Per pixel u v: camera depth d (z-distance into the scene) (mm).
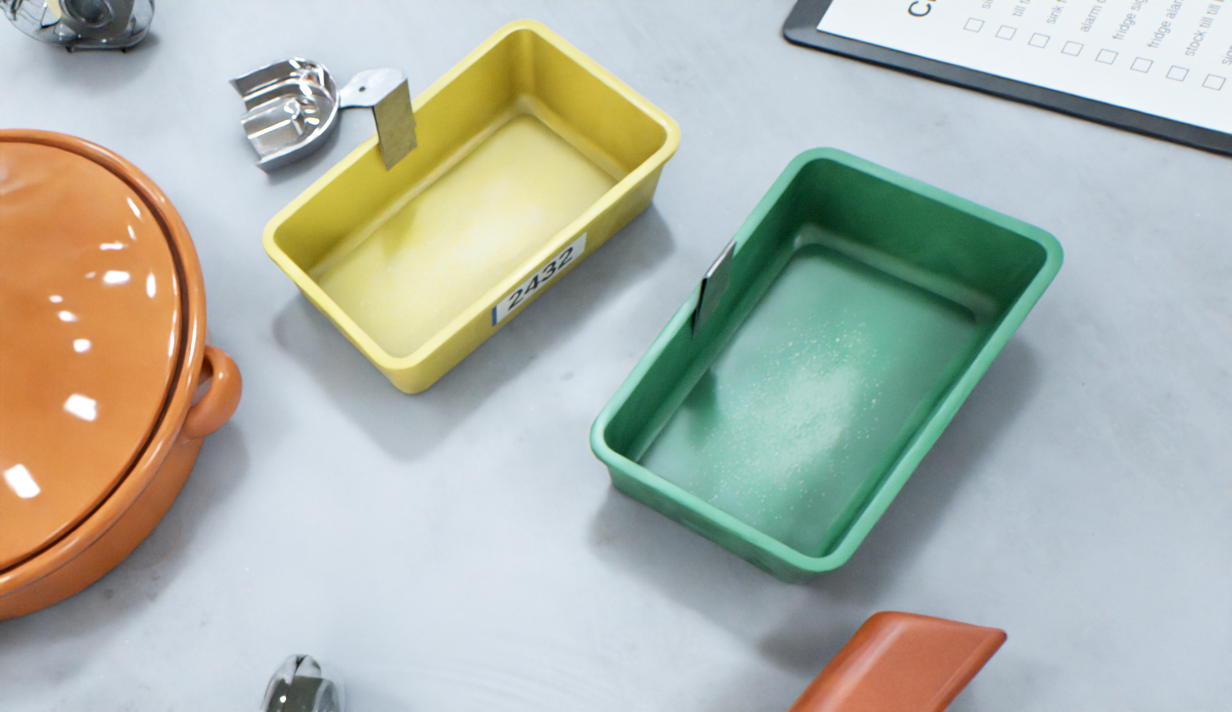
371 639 616
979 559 545
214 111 752
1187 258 559
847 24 641
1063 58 601
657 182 623
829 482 571
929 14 629
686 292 625
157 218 662
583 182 658
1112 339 558
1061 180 587
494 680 591
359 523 638
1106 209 577
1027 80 603
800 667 553
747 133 643
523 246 656
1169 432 539
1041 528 542
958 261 568
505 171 674
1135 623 519
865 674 489
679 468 593
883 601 551
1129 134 585
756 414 591
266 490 660
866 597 554
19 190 643
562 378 630
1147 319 556
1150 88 584
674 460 595
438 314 658
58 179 665
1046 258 527
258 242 712
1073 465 546
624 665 576
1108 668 517
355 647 617
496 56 652
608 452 557
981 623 537
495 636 598
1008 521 547
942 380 569
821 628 555
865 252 598
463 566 614
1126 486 537
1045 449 551
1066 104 595
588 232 616
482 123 682
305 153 714
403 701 601
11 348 593
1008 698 524
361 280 679
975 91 614
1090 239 575
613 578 590
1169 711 506
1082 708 515
